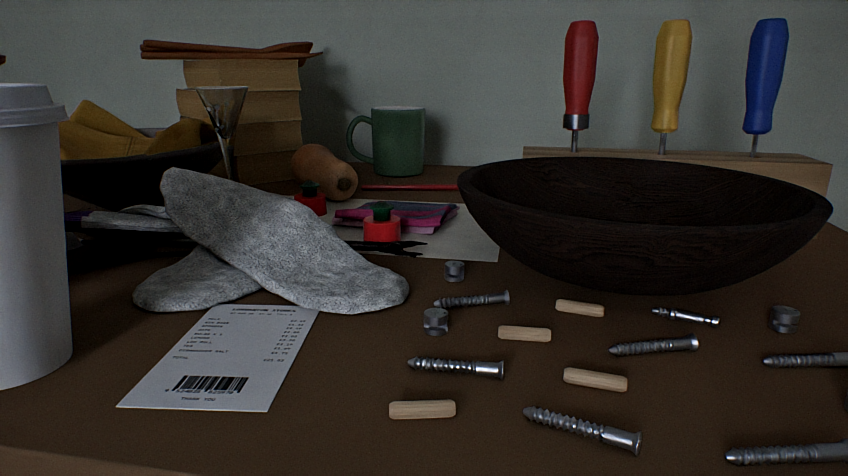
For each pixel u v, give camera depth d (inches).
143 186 22.08
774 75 20.43
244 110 29.15
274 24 37.13
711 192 18.87
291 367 11.84
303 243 17.15
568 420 9.68
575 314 14.42
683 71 20.94
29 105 10.17
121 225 17.13
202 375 11.48
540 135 35.93
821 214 13.31
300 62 34.94
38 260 10.83
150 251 19.26
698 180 19.38
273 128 30.30
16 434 9.67
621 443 9.17
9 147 9.89
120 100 40.82
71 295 15.54
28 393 10.88
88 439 9.54
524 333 12.88
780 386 11.18
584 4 33.31
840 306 14.94
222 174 31.44
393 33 35.85
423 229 21.20
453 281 16.55
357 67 36.90
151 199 23.42
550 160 20.92
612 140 35.19
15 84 11.56
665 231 12.03
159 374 11.52
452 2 34.66
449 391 10.98
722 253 12.32
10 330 10.71
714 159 21.09
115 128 26.99
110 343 12.85
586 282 14.33
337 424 9.96
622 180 20.70
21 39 40.93
